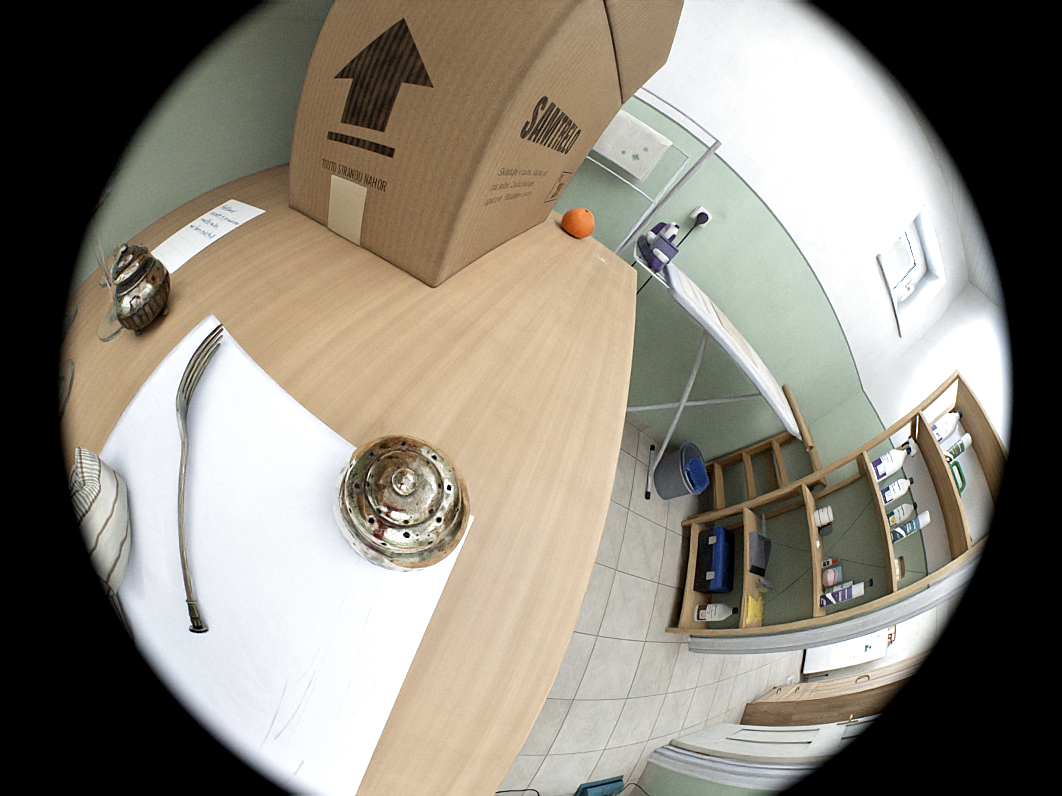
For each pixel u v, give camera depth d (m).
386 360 0.139
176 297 0.063
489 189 0.149
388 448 0.067
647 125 0.543
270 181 0.158
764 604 0.717
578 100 0.132
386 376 0.134
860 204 0.326
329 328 0.129
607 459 0.178
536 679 0.078
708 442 1.490
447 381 0.152
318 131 0.098
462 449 0.135
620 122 0.558
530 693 0.072
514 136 0.117
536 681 0.077
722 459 1.478
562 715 0.506
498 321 0.202
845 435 0.797
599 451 0.179
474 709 0.058
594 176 0.798
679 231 0.828
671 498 1.376
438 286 0.192
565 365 0.211
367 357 0.134
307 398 0.104
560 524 0.136
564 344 0.225
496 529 0.119
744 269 0.805
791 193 0.507
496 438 0.148
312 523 0.079
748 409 1.217
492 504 0.126
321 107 0.081
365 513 0.055
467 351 0.171
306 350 0.115
